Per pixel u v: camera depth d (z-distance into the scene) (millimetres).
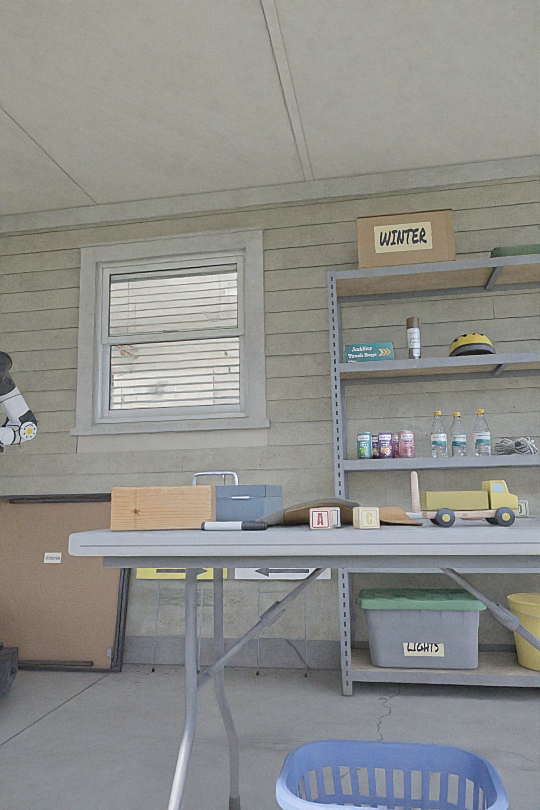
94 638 2895
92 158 2922
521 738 1975
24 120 2619
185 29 2128
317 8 2048
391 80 2414
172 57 2262
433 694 2421
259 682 2624
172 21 2091
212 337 3209
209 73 2352
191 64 2301
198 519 1220
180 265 3276
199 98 2499
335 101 2536
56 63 2281
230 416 3083
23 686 2639
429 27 2143
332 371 2635
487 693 2420
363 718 2180
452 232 2646
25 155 2885
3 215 3487
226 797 1630
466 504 1132
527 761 1807
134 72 2338
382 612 2468
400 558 1083
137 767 1822
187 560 1153
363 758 1418
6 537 3141
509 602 2503
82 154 2887
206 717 2222
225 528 1168
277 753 1900
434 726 2091
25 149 2836
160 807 1584
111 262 3341
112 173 3061
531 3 2046
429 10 2067
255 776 1748
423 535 1046
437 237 2654
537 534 1013
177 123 2663
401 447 2596
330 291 2692
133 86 2417
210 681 2653
